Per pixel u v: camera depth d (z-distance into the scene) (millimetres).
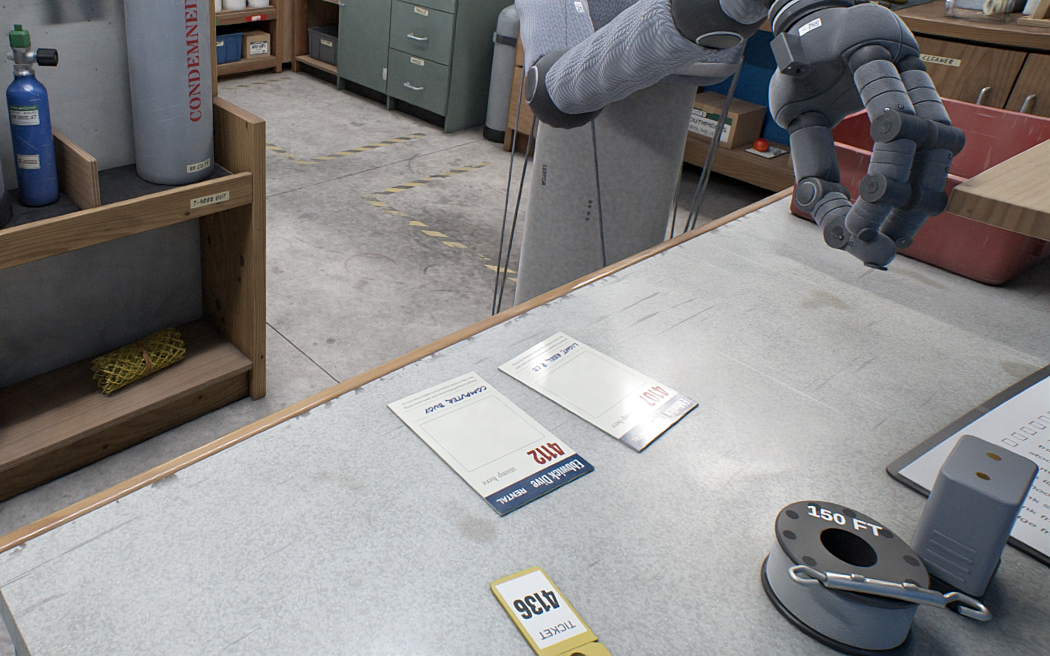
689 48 838
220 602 549
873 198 573
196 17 1804
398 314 2615
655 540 608
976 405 769
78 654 513
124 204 1763
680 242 1054
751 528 622
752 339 855
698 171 3818
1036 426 741
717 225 1103
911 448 711
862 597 514
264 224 2016
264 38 5037
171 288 2250
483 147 4033
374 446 688
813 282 968
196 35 1819
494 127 4088
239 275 2113
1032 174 598
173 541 594
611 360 808
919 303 932
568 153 1924
